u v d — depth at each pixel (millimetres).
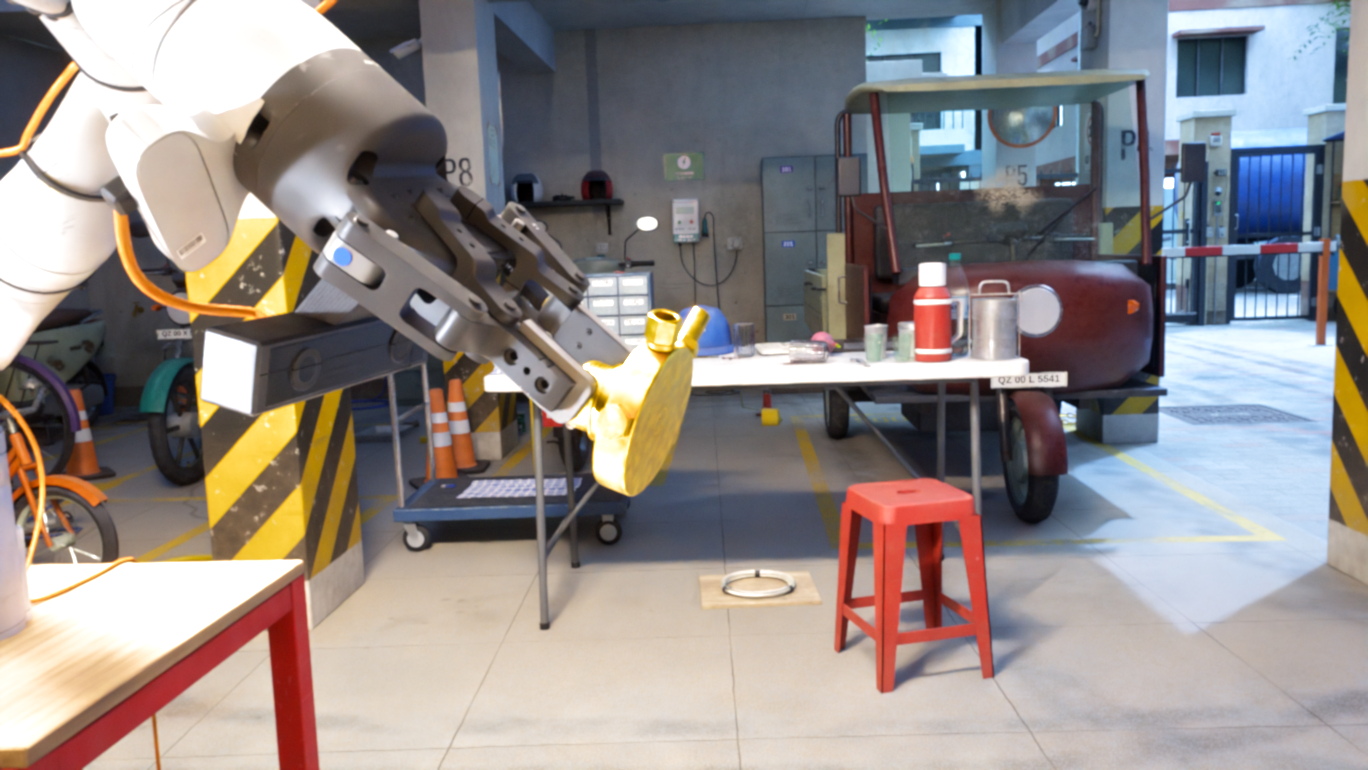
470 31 5416
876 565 2599
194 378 5397
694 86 7957
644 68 7957
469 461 5424
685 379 446
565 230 8136
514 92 8022
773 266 7666
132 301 8355
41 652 975
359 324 464
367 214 403
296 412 3095
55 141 794
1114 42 5285
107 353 7462
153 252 8299
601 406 422
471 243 417
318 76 418
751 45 7902
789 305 7713
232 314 492
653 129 8011
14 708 853
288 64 418
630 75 7968
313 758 1257
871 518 2622
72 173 814
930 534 2879
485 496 4071
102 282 8347
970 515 2611
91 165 818
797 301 7691
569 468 3614
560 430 5016
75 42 567
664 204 8078
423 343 392
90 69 607
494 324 399
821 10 7595
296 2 442
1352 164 3248
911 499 2621
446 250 416
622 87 7982
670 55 7937
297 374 429
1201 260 12008
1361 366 3229
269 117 416
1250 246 9635
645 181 8062
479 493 4129
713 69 7936
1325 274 9628
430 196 421
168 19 424
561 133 8045
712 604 3228
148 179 397
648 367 409
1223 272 12150
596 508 3915
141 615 1066
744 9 7471
